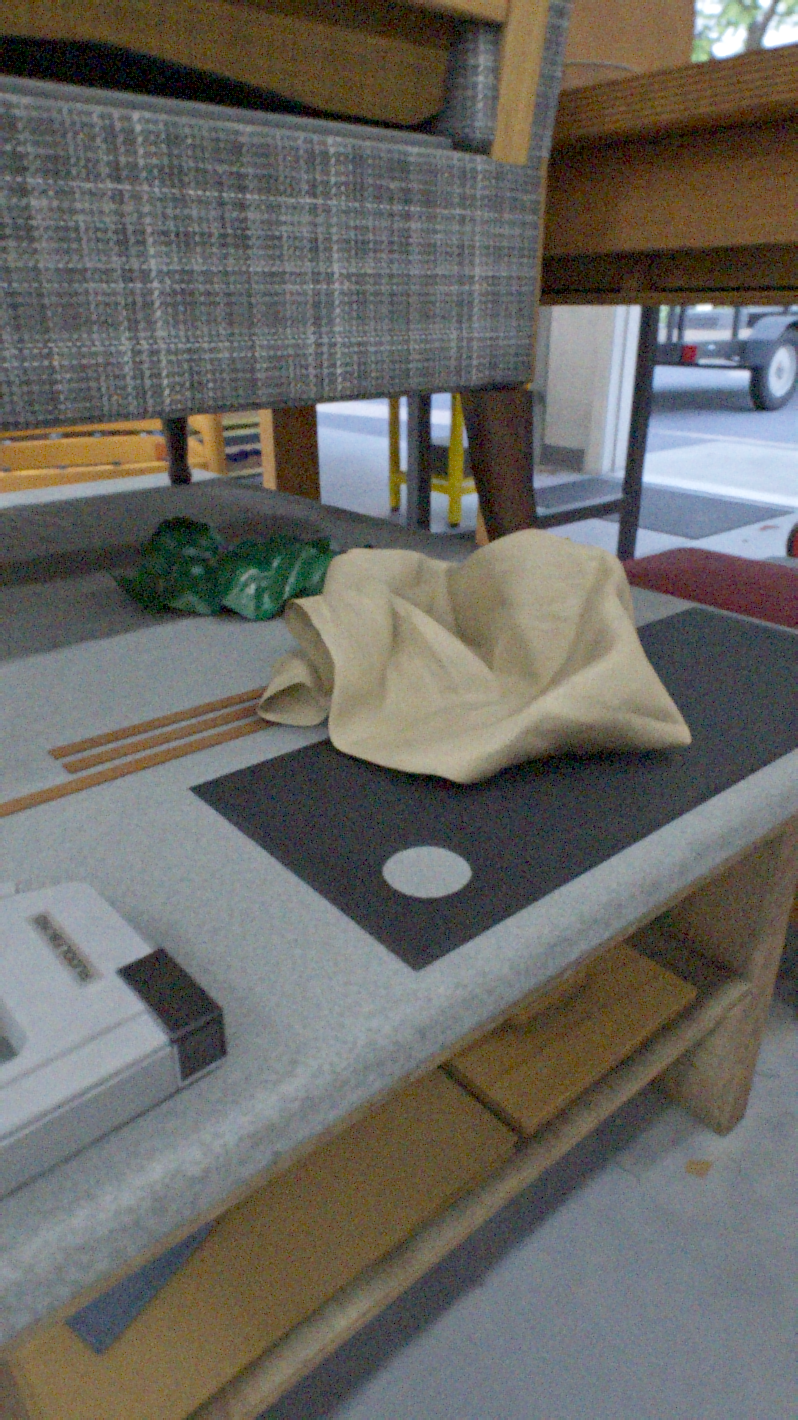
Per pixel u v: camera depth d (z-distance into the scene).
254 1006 0.335
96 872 0.414
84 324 0.535
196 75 0.595
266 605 0.747
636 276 0.887
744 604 0.898
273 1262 0.515
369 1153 0.581
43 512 1.121
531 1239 0.719
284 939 0.370
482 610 0.621
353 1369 0.632
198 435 3.665
